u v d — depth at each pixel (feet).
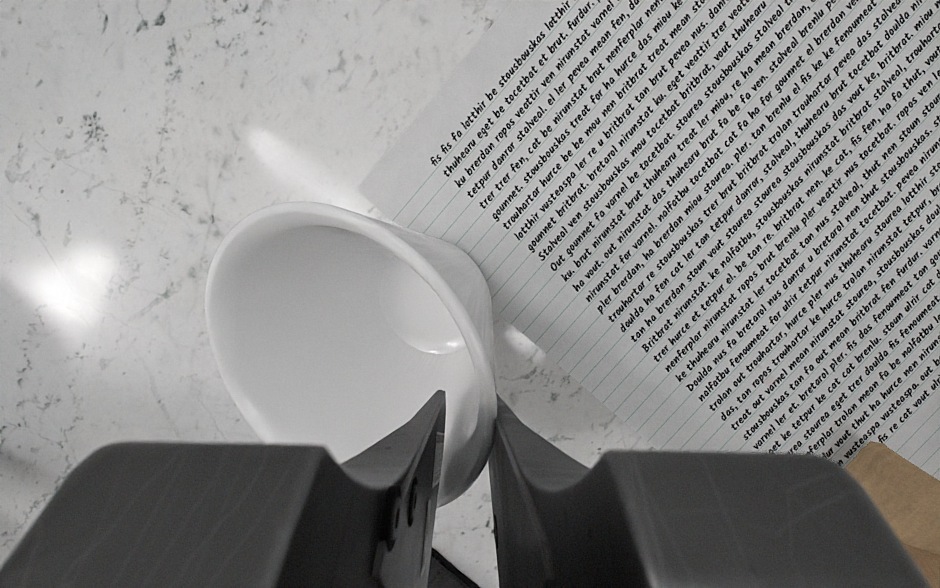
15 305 0.665
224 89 0.640
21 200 0.652
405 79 0.640
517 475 0.249
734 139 0.648
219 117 0.643
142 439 0.683
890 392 0.681
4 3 0.628
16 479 0.688
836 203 0.657
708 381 0.679
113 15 0.630
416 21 0.633
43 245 0.657
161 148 0.646
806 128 0.647
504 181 0.652
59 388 0.676
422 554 0.317
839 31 0.636
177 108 0.642
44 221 0.655
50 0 0.628
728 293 0.667
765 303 0.669
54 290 0.663
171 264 0.661
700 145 0.649
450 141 0.646
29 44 0.633
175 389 0.677
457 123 0.644
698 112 0.645
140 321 0.668
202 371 0.675
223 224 0.656
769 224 0.659
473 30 0.634
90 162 0.648
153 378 0.675
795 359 0.676
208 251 0.659
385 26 0.633
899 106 0.645
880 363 0.677
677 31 0.635
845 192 0.655
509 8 0.631
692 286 0.666
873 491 0.599
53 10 0.629
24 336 0.669
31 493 0.690
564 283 0.665
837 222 0.659
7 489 0.689
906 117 0.646
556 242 0.660
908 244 0.662
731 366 0.677
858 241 0.661
